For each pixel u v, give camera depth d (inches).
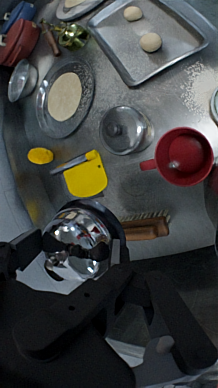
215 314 7.66
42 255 16.46
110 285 2.38
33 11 12.45
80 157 14.14
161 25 8.79
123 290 2.72
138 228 11.55
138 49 10.30
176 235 13.20
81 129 14.55
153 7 8.23
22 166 17.04
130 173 13.55
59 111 14.88
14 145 16.60
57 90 14.38
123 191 14.27
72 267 3.96
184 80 9.83
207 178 8.26
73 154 15.71
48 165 17.92
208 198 7.06
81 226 4.32
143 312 2.52
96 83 12.69
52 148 16.93
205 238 12.16
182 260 16.69
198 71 9.19
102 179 14.66
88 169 15.03
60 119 15.05
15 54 13.20
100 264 4.26
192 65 9.21
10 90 15.59
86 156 13.93
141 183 13.36
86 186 15.66
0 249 2.52
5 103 16.05
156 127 11.68
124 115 9.38
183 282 13.00
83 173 15.41
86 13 10.63
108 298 1.97
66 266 3.96
